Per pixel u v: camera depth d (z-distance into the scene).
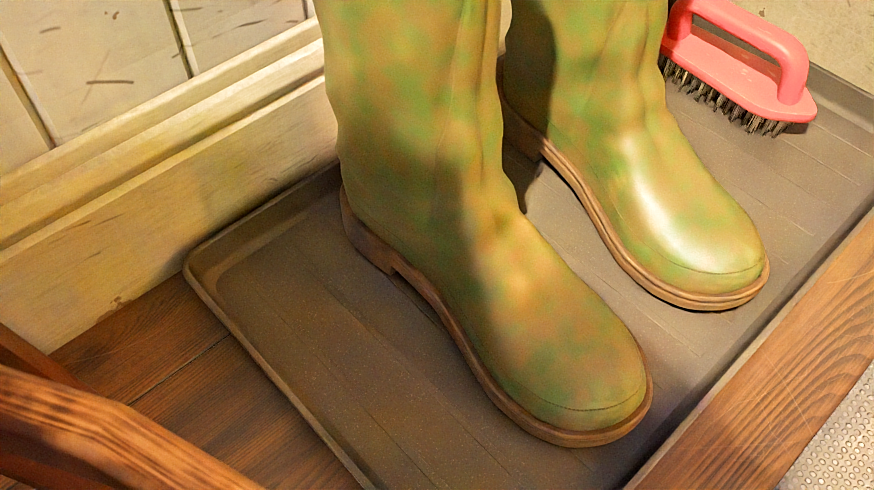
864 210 0.586
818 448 0.470
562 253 0.558
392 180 0.448
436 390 0.486
